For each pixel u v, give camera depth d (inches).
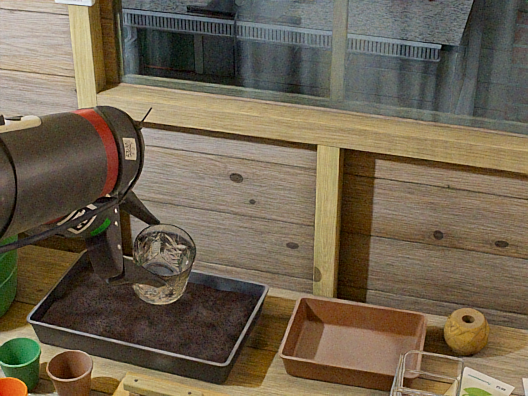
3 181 26.95
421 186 63.44
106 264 43.46
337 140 61.41
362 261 67.86
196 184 68.49
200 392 56.21
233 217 69.06
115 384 60.05
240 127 62.95
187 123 63.95
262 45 181.36
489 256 64.69
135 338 61.61
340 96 62.10
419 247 65.91
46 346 63.18
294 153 64.89
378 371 58.27
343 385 60.05
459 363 61.77
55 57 66.33
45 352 62.65
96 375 60.76
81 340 61.64
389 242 66.40
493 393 59.07
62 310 64.22
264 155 65.64
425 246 65.74
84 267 69.08
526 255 63.83
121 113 35.93
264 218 68.41
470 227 63.96
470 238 64.40
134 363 61.40
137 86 65.73
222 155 66.68
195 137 66.47
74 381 56.58
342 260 68.30
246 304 64.93
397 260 66.98
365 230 66.45
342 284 69.43
